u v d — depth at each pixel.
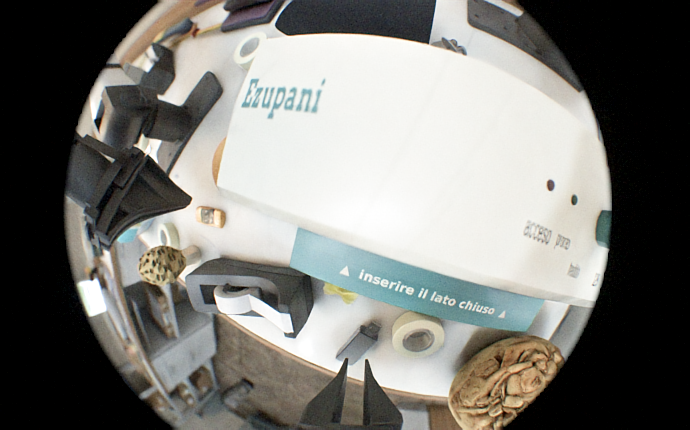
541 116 0.059
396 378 0.181
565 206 0.058
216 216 0.210
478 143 0.072
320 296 0.195
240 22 0.184
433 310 0.124
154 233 0.288
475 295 0.115
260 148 0.100
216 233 0.229
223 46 0.210
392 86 0.080
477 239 0.075
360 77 0.083
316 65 0.088
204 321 1.325
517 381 0.069
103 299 0.622
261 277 0.172
